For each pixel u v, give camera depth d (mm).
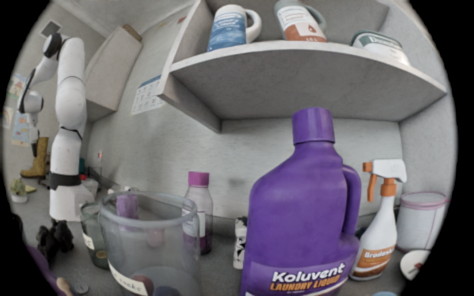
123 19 748
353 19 201
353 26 229
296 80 198
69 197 178
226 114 382
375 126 268
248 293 100
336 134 319
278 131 378
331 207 95
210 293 125
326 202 98
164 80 191
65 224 92
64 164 184
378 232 90
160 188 473
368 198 128
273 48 141
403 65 64
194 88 248
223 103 313
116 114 715
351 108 246
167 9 802
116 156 626
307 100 258
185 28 216
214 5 295
